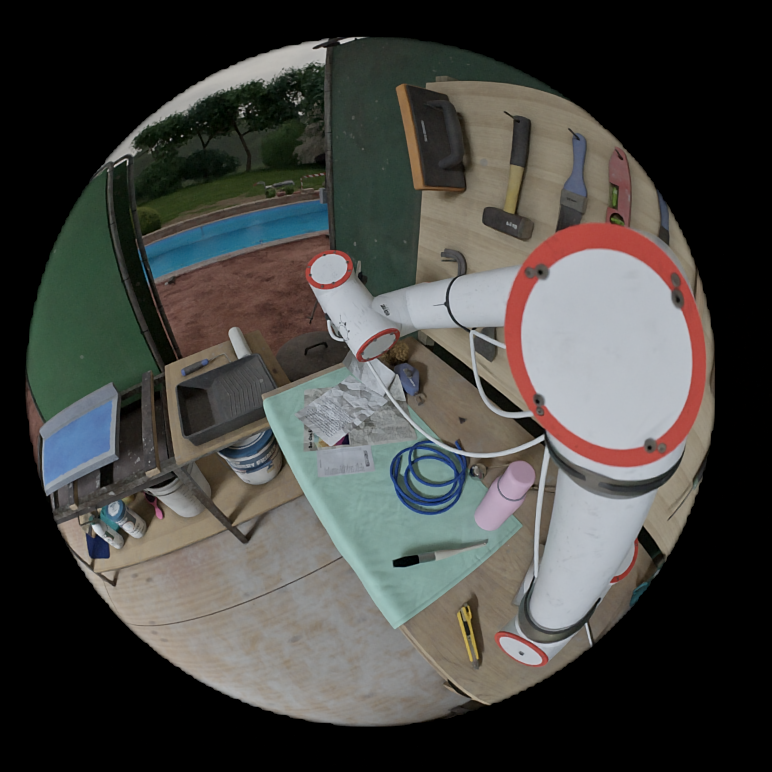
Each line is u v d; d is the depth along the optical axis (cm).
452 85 45.3
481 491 62.9
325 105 103.3
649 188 23.2
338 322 47.4
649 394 9.1
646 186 23.8
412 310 47.3
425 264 85.7
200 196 1345.2
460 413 80.4
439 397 84.9
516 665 32.3
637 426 10.0
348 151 111.0
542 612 22.0
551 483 63.1
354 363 79.7
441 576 49.4
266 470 126.3
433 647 38.8
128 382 125.0
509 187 48.6
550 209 46.5
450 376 91.4
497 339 73.5
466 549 52.3
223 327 275.8
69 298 81.5
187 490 106.4
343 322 46.4
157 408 110.3
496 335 73.3
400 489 62.6
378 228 119.0
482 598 45.4
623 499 13.0
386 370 85.0
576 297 11.0
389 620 46.6
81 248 74.1
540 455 69.3
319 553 130.2
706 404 26.2
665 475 10.4
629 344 9.5
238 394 95.5
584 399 12.4
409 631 41.6
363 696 75.3
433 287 43.3
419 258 86.8
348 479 65.8
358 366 81.1
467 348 84.5
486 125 46.8
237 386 98.3
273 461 127.9
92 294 90.5
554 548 19.6
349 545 54.3
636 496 11.9
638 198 28.0
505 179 51.5
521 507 59.3
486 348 74.6
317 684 79.6
